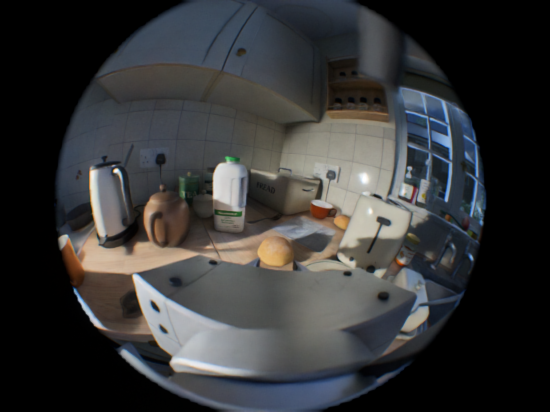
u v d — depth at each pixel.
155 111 0.316
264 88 0.359
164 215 0.204
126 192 0.161
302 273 0.074
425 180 0.251
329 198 0.662
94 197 0.084
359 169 0.511
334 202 0.640
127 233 0.190
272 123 0.768
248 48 0.227
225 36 0.150
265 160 0.836
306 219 0.542
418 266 0.183
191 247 0.265
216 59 0.200
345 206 0.591
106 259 0.087
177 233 0.229
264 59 0.292
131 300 0.067
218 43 0.161
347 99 0.465
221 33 0.133
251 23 0.140
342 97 0.483
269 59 0.302
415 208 0.288
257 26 0.163
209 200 0.408
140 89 0.160
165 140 0.413
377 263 0.189
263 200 0.665
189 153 0.518
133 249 0.172
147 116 0.298
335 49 0.349
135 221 0.248
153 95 0.249
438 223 0.179
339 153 0.582
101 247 0.095
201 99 0.423
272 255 0.246
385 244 0.180
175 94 0.314
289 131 0.825
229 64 0.234
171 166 0.476
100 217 0.101
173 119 0.398
